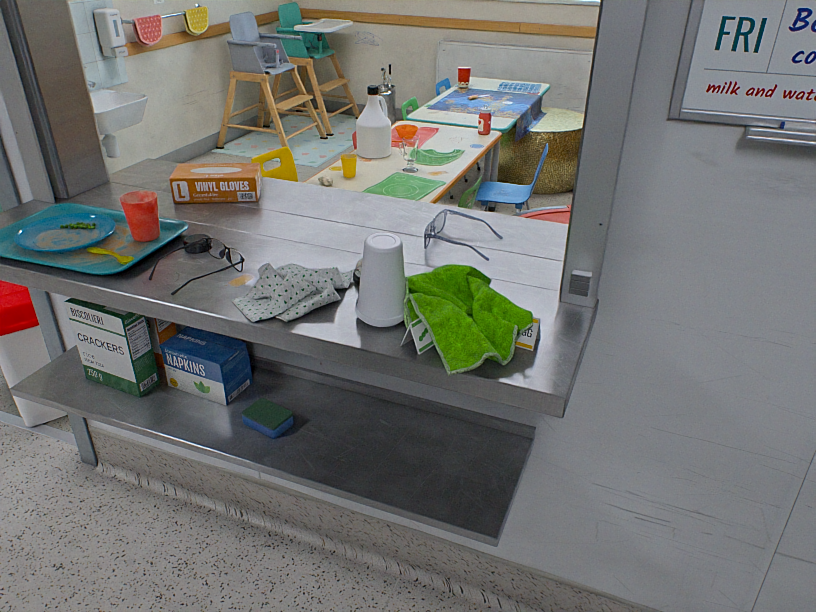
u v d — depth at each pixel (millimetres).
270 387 1588
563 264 1240
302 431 1456
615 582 1565
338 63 5484
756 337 1173
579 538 1543
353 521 1814
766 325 1157
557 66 4901
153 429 1458
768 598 1423
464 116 3908
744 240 1105
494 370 1046
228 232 1481
